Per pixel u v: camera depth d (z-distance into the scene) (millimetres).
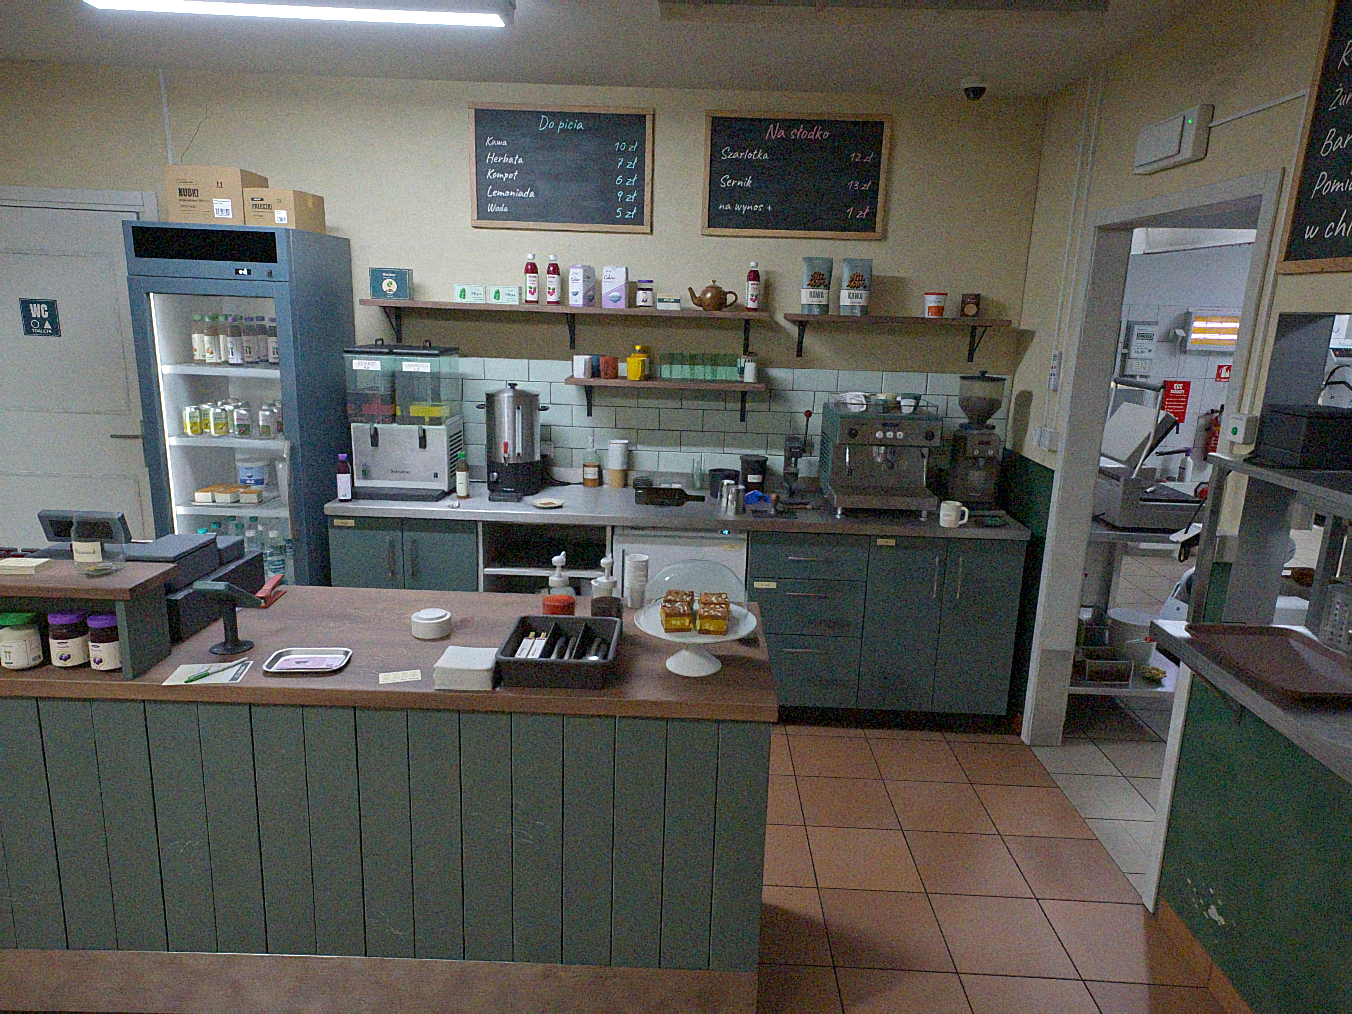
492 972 2058
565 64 3458
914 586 3619
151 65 3774
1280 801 2159
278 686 1897
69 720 1941
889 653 3686
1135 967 2483
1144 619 4070
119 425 4149
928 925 2610
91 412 4135
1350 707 1903
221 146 3874
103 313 4035
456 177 3880
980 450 3745
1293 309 2172
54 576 1908
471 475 4150
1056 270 3591
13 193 3925
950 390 4035
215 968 2070
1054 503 3492
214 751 1949
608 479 4140
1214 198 2502
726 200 3865
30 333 4059
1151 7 2651
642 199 3871
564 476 4141
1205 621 2481
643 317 3996
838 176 3833
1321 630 2271
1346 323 8512
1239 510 2347
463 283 3980
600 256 3941
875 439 3572
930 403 3691
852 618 3656
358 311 4018
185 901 2036
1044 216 3741
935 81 3545
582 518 3562
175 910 2042
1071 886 2812
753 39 3050
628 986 2059
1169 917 2610
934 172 3834
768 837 3003
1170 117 2688
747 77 3561
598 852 1988
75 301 4026
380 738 1936
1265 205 2279
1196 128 2556
